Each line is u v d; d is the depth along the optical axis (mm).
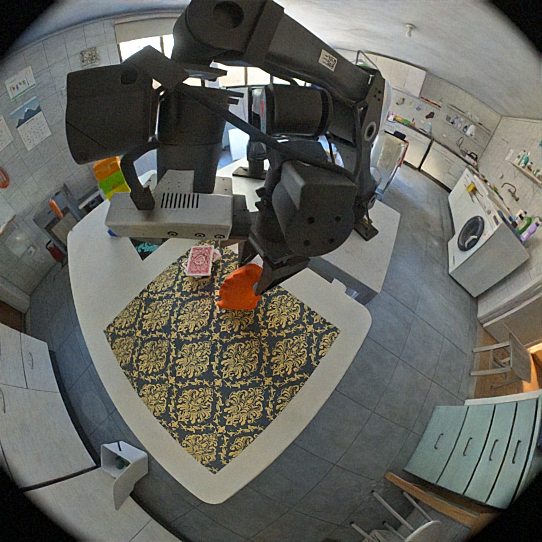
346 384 871
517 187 726
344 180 117
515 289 636
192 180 126
